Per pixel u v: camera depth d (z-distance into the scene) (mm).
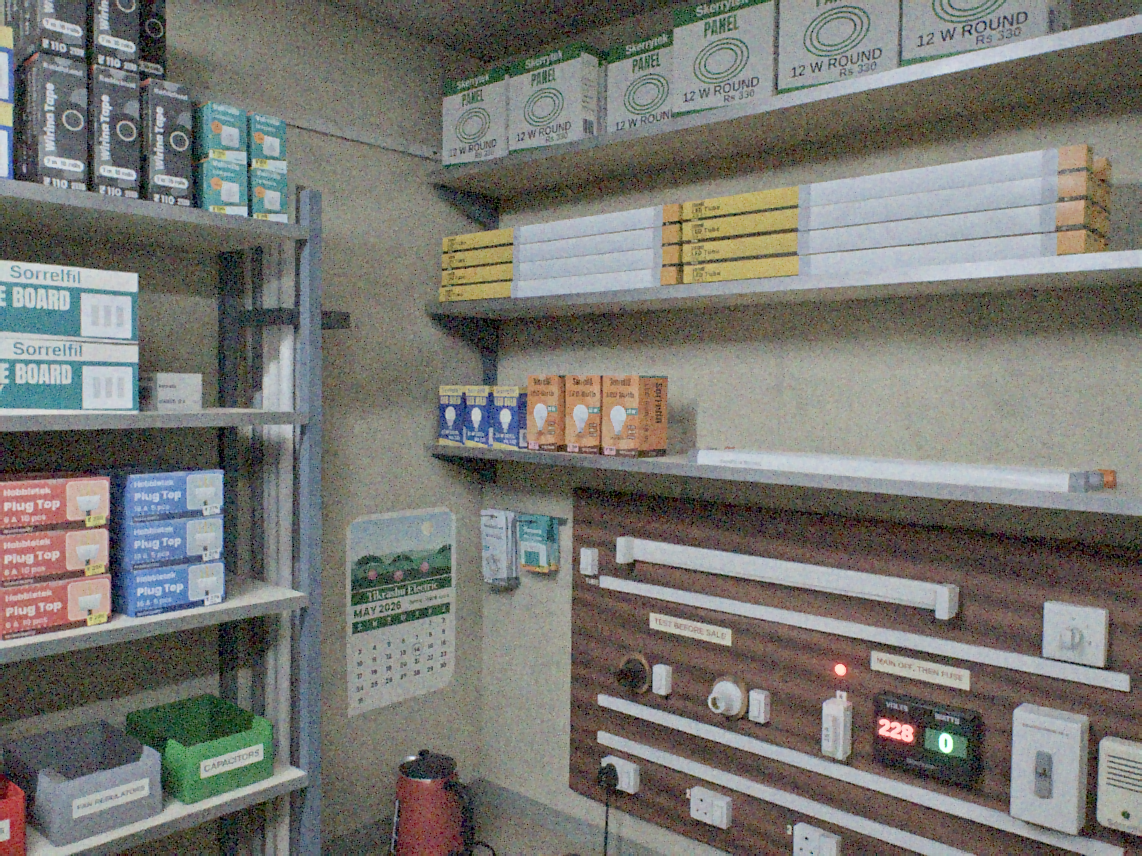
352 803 1993
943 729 1468
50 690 1539
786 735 1692
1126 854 1334
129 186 1332
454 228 2142
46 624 1281
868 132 1585
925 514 1535
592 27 1971
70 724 1564
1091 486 1234
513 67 1868
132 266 1611
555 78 1793
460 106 1974
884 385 1576
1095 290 1362
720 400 1793
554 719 2104
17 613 1254
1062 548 1381
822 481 1415
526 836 2083
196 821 1416
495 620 2225
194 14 1674
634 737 1926
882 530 1564
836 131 1582
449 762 1934
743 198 1524
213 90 1706
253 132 1473
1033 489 1234
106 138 1307
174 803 1442
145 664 1654
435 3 1858
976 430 1478
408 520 2074
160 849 1687
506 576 2126
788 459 1476
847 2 1401
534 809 2152
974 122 1470
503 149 1891
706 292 1546
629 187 1928
